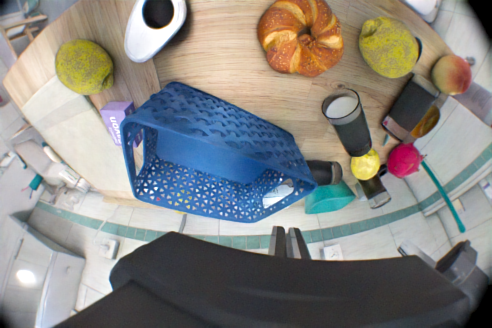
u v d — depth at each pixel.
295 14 0.097
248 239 0.470
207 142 0.131
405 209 0.464
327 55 0.124
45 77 0.122
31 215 0.414
